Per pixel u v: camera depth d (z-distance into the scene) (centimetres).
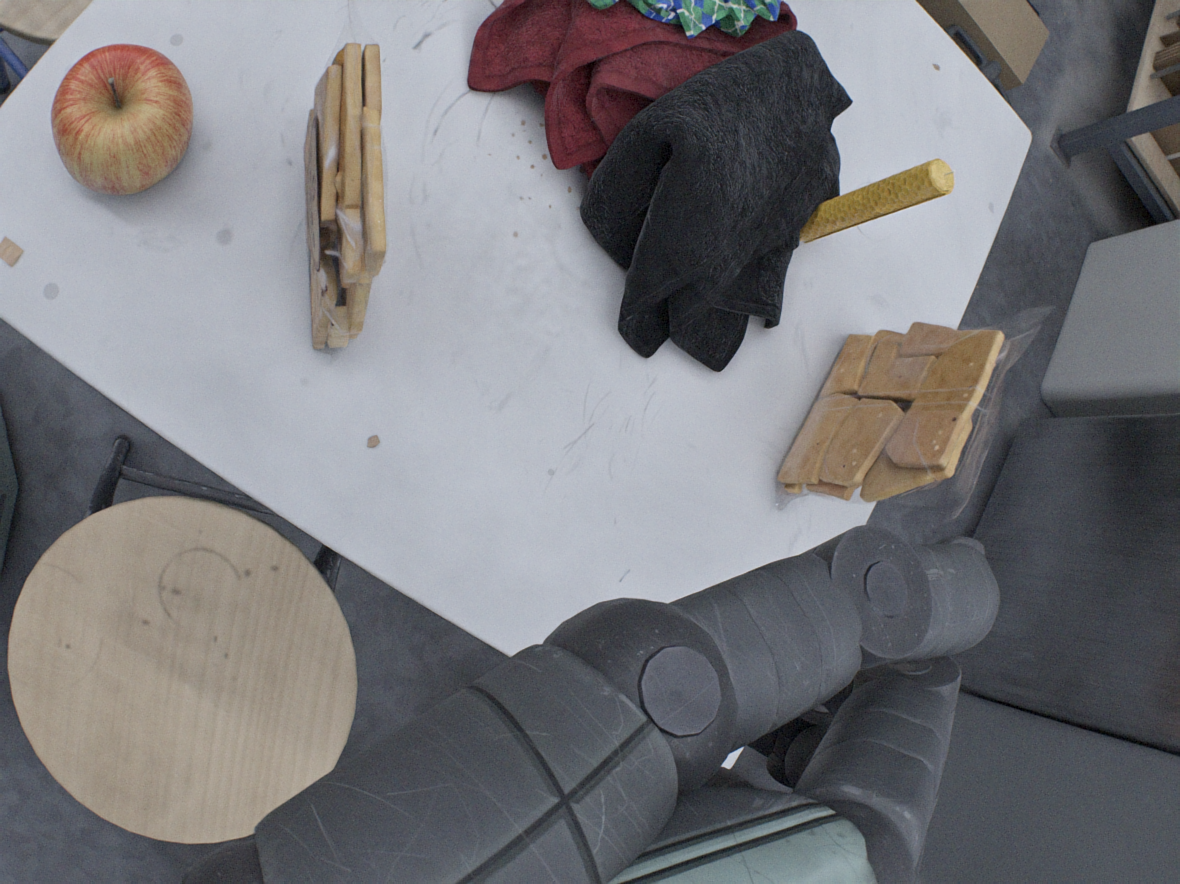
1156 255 151.0
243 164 41.1
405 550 44.5
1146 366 139.7
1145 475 122.2
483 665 122.0
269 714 66.8
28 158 36.7
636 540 49.5
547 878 7.4
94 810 60.7
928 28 59.0
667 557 50.2
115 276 38.8
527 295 47.0
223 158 40.7
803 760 17.1
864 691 13.3
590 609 10.7
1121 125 152.3
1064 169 172.3
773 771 18.5
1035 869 102.0
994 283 161.1
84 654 61.0
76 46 37.3
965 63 60.5
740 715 10.2
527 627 47.0
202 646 64.9
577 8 43.0
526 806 7.8
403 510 44.5
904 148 57.5
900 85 57.5
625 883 7.8
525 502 47.0
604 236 46.5
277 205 41.9
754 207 45.5
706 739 9.5
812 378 54.1
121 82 33.2
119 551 62.4
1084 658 114.1
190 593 64.6
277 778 66.9
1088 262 171.6
